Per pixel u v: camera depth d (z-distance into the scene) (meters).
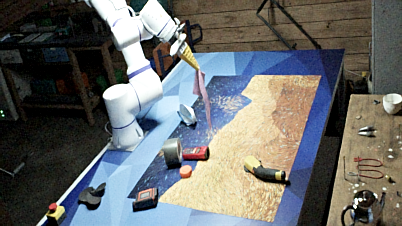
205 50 4.526
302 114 2.430
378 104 2.274
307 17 3.922
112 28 2.081
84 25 4.659
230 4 4.183
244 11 4.154
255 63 3.115
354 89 3.581
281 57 3.098
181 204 2.040
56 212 2.116
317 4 3.836
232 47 4.376
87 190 2.247
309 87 2.657
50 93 5.374
